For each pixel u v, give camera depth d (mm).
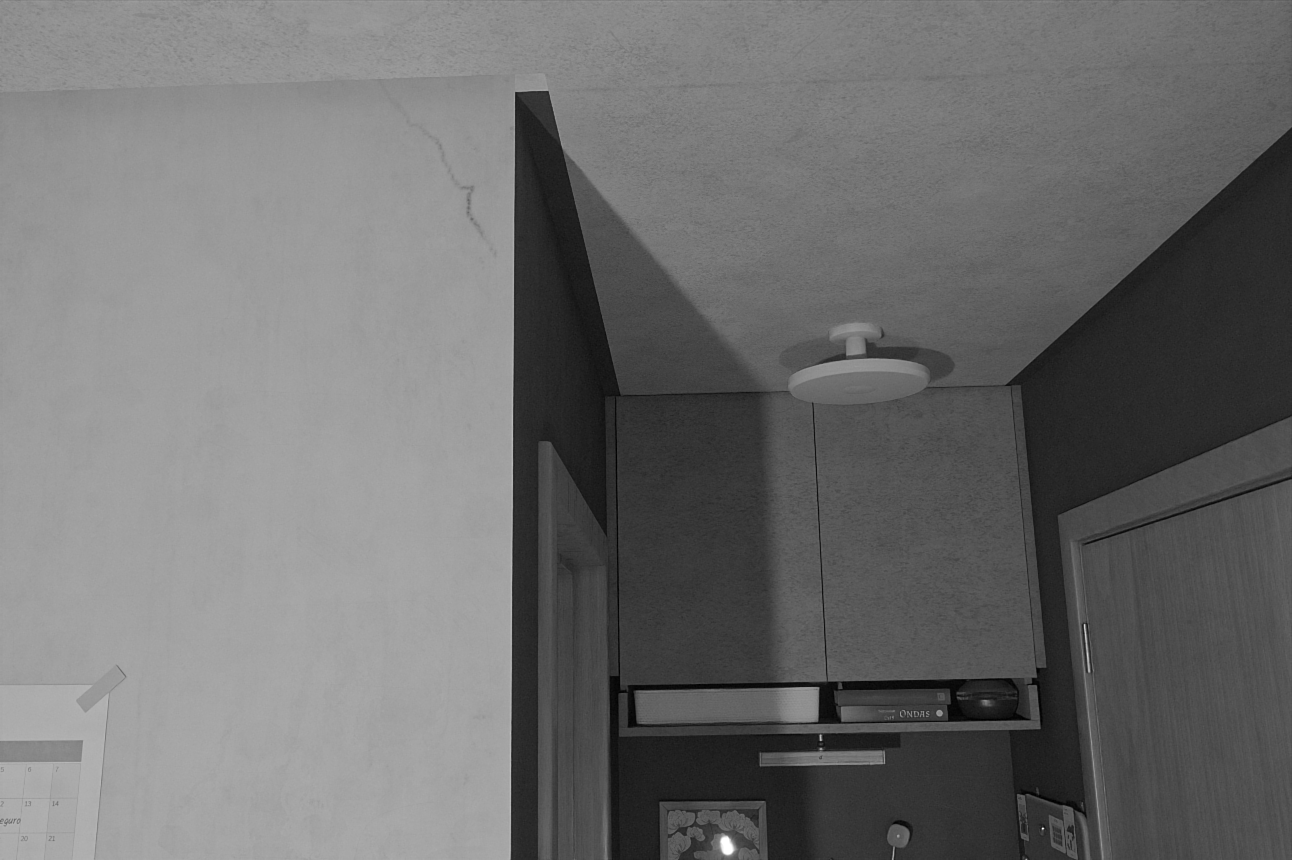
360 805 1024
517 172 1172
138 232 1151
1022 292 1827
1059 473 2198
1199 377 1597
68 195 1162
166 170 1164
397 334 1118
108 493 1094
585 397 1950
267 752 1037
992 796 2559
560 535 1672
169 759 1039
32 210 1160
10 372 1124
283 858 1017
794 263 1677
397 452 1092
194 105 1179
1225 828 1558
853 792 2572
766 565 2359
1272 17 1060
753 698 2345
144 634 1064
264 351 1119
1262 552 1440
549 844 1195
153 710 1049
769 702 2343
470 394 1102
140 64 1103
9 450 1107
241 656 1057
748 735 2606
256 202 1153
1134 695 1863
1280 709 1406
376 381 1108
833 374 1896
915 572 2345
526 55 1101
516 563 1093
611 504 2408
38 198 1163
